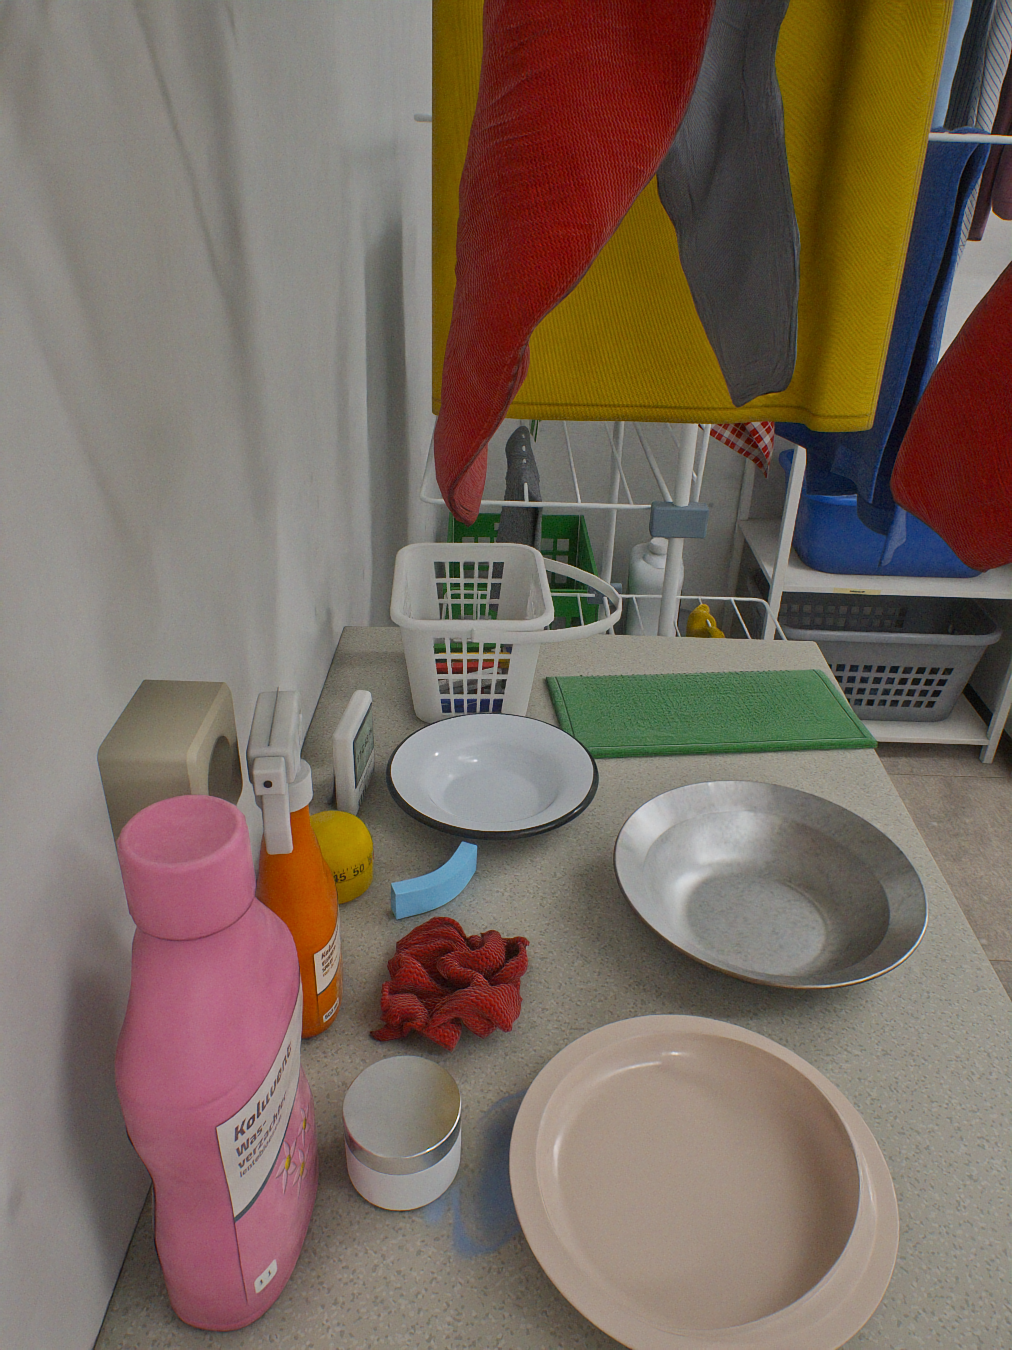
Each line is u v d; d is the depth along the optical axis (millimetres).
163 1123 399
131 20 468
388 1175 518
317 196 910
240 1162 427
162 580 535
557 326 676
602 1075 593
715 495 2635
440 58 591
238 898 398
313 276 903
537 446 2574
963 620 2746
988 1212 546
